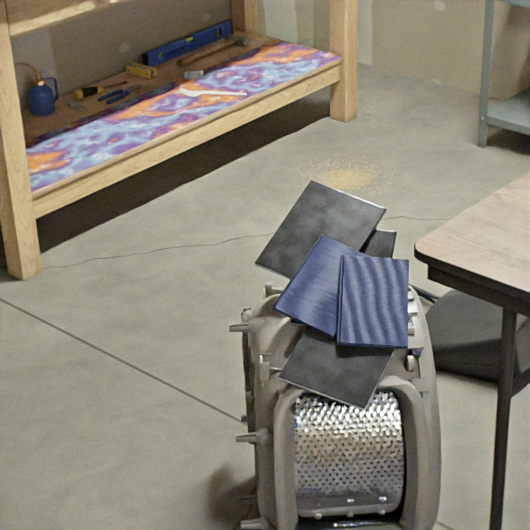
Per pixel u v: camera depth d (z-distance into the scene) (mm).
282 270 2470
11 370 3261
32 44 4162
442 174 4198
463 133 4484
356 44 4503
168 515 2751
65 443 2986
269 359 2399
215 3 4745
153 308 3507
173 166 4318
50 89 4091
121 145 3874
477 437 2958
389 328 2364
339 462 2383
